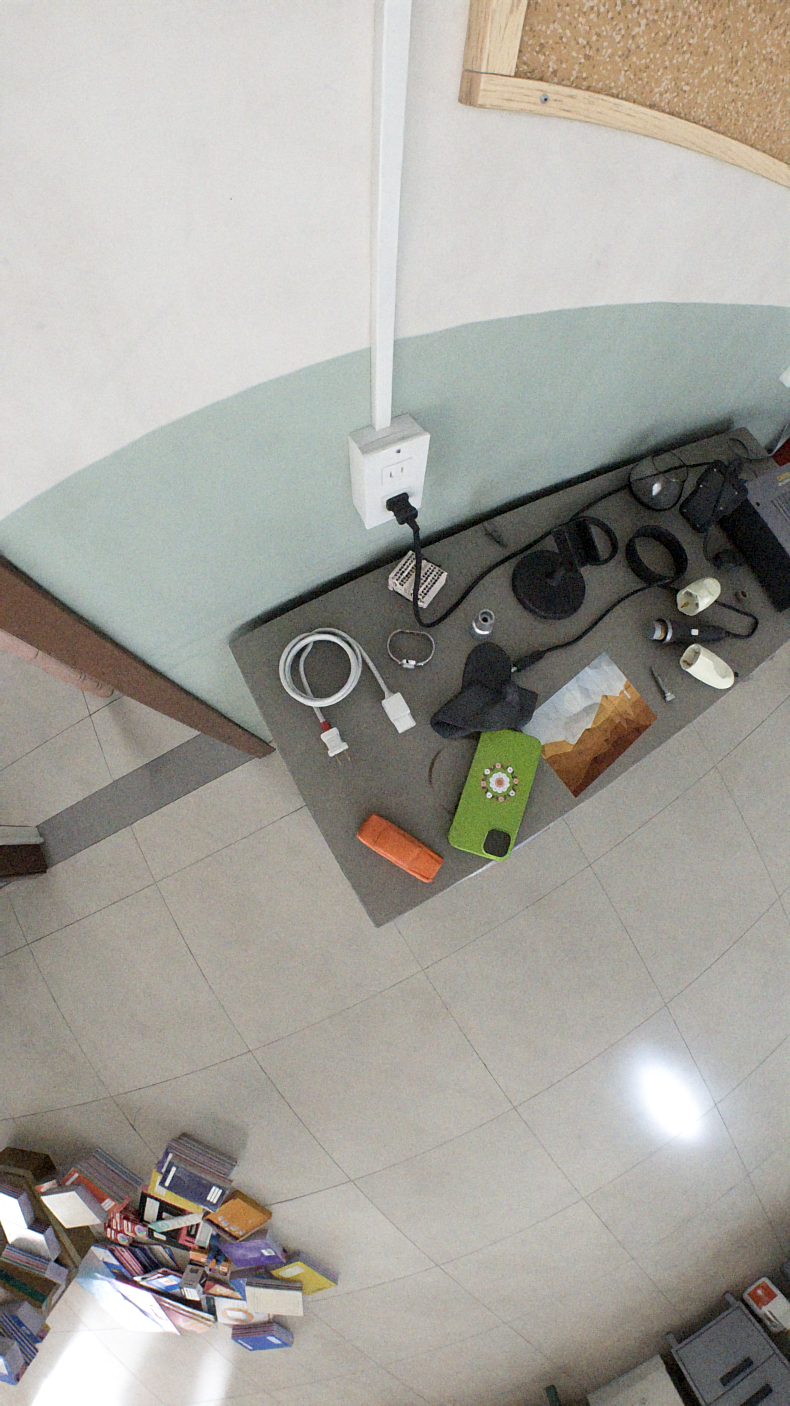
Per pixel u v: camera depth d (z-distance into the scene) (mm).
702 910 1297
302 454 407
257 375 300
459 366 390
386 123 142
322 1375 629
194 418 306
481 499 664
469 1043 1168
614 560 687
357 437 409
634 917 1288
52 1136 929
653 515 718
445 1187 1010
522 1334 739
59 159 94
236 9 63
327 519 524
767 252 327
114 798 1301
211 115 110
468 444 520
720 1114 1076
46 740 1331
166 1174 837
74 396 229
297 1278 802
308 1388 591
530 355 413
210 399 298
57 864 1229
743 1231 864
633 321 411
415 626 638
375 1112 1090
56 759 1317
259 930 1231
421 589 612
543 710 616
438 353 363
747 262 343
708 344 502
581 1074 1142
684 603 669
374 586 650
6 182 88
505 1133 1079
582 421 582
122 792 1308
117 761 1332
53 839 1249
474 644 635
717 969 1241
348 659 621
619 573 681
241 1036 1137
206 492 384
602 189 229
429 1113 1096
